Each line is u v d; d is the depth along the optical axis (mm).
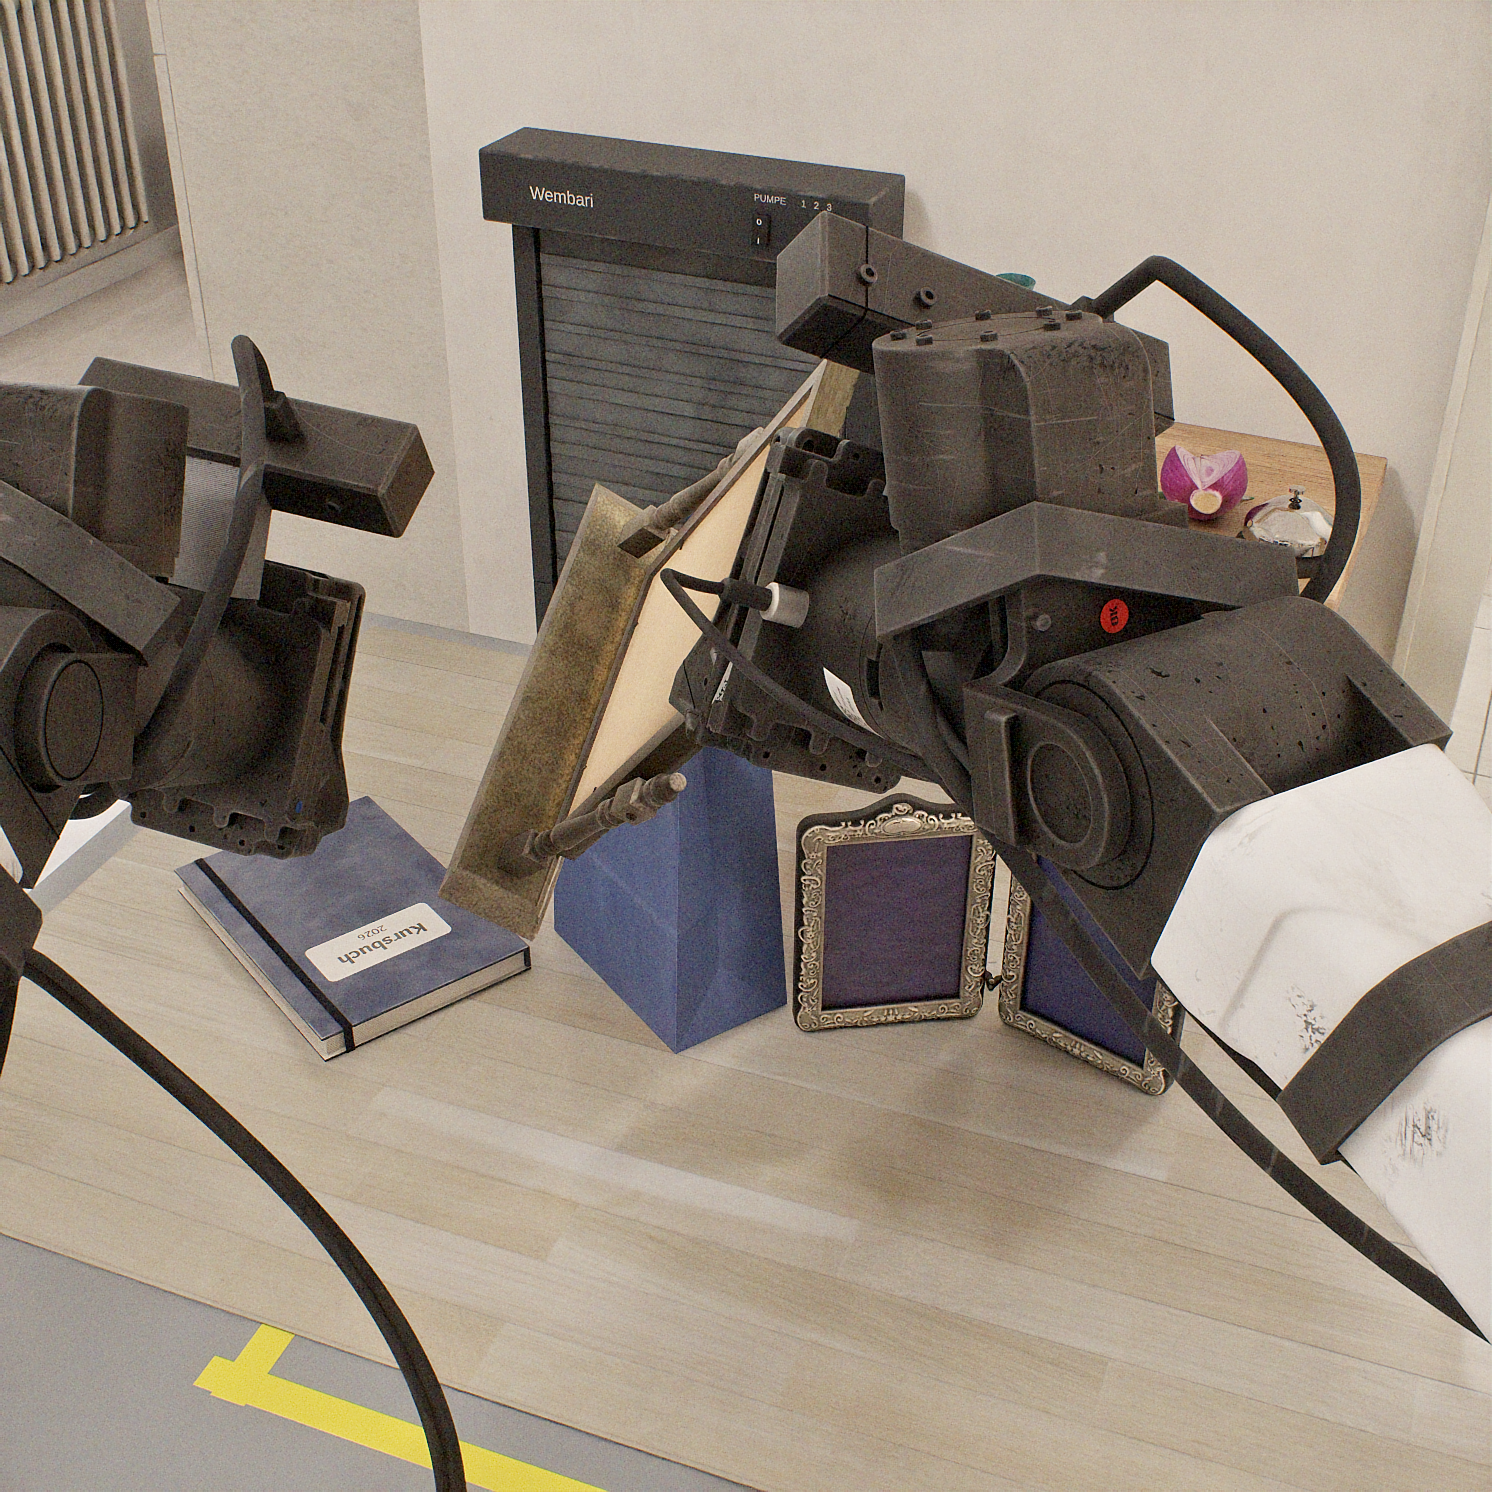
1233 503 1575
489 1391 909
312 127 2098
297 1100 1075
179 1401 904
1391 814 396
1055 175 1728
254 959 1150
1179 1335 940
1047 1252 985
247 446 540
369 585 2403
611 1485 868
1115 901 430
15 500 534
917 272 532
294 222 2171
